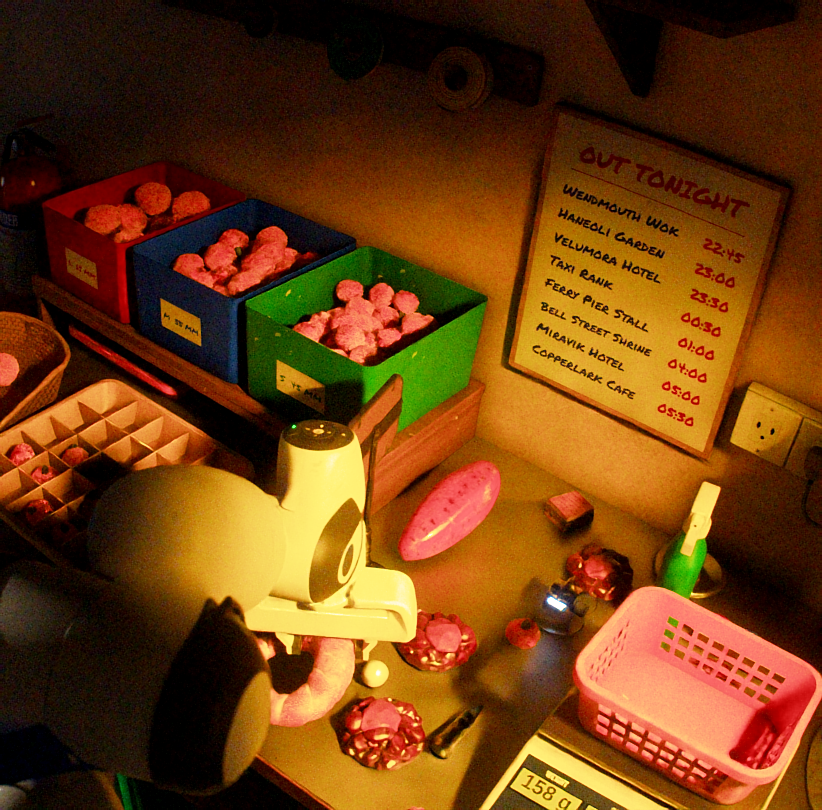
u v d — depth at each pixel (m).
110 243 1.553
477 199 1.468
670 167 1.244
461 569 1.400
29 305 2.096
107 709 0.511
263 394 1.481
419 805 1.074
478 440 1.651
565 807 1.006
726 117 1.180
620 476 1.520
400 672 1.236
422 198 1.528
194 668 0.521
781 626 1.357
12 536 1.347
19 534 1.353
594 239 1.360
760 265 1.223
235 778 0.552
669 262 1.304
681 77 1.193
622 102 1.260
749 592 1.411
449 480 1.418
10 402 1.595
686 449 1.409
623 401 1.443
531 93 1.316
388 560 1.400
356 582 1.095
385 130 1.515
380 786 1.091
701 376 1.345
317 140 1.606
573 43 1.264
